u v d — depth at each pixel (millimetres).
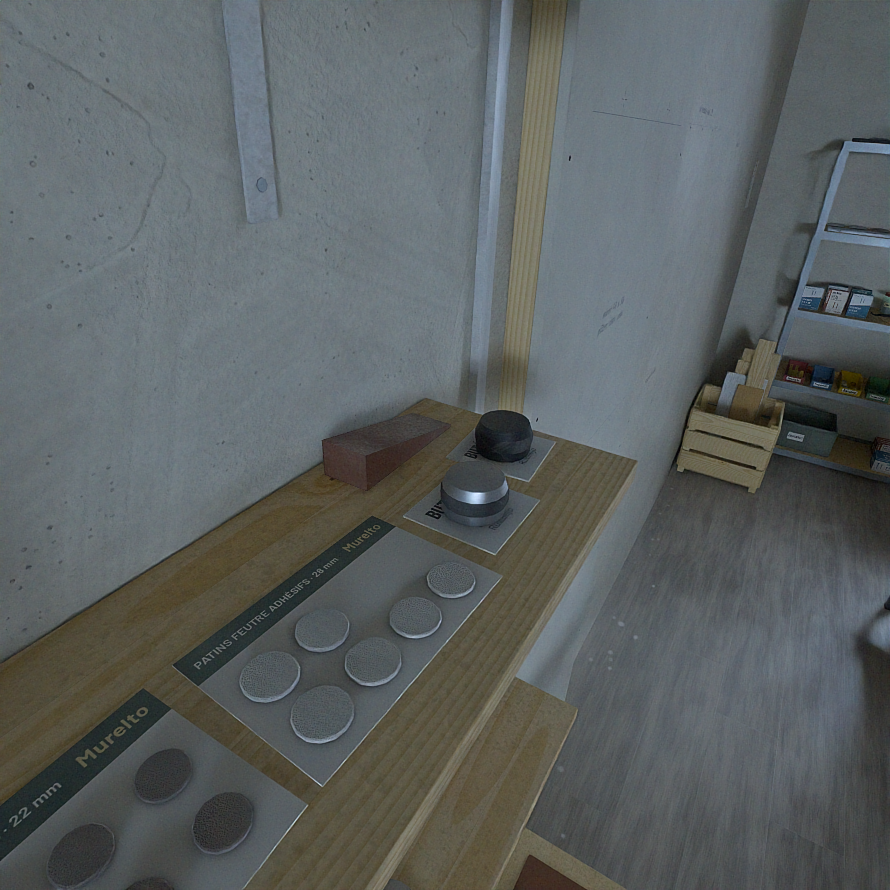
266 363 361
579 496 407
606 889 773
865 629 2196
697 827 1537
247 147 299
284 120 318
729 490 3053
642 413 1736
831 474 3238
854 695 1926
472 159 499
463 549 352
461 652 282
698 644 2112
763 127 2450
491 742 575
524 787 535
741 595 2348
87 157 237
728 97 1503
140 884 185
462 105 463
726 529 2746
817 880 1422
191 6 255
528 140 561
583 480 426
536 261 608
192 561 333
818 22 2774
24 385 242
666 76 777
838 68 2808
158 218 273
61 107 223
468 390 628
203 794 216
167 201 274
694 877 1428
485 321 591
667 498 2966
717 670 2009
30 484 256
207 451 340
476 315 583
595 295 779
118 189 252
